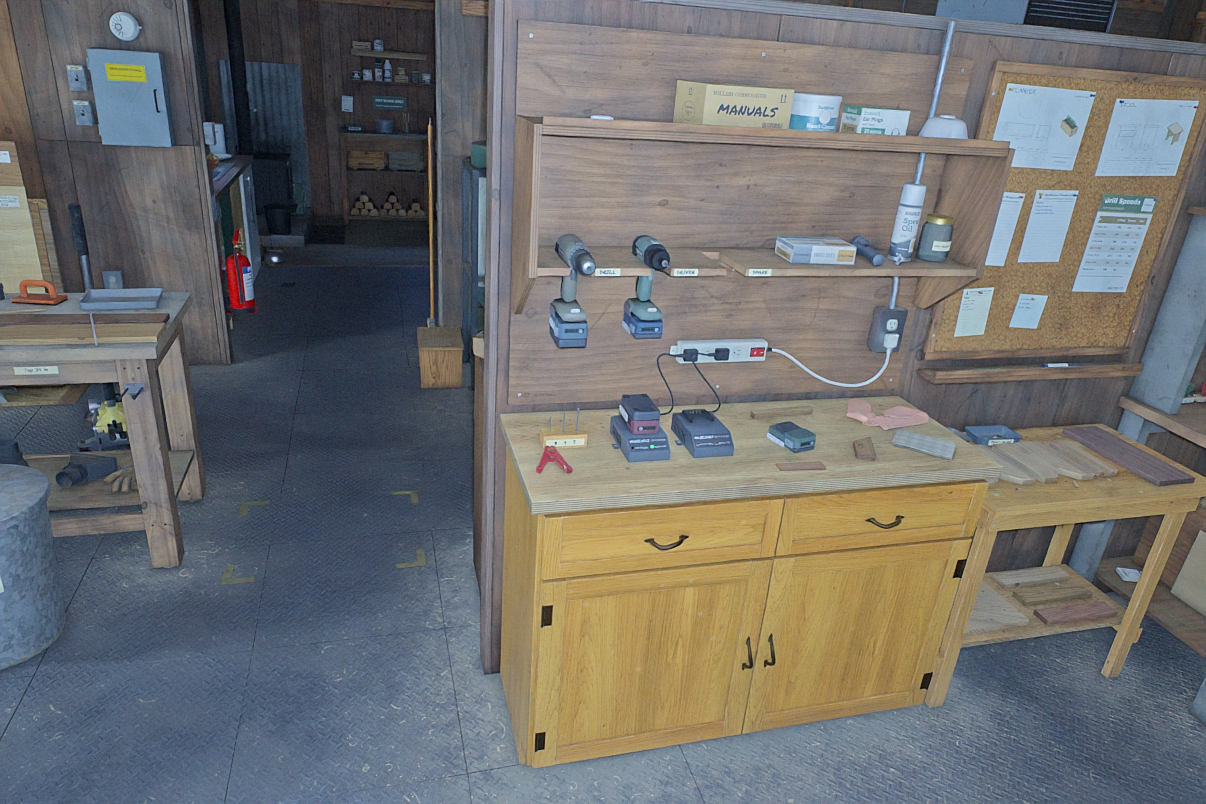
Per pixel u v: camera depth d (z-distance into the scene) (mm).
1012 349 2520
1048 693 2616
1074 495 2260
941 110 2122
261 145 8113
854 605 2150
